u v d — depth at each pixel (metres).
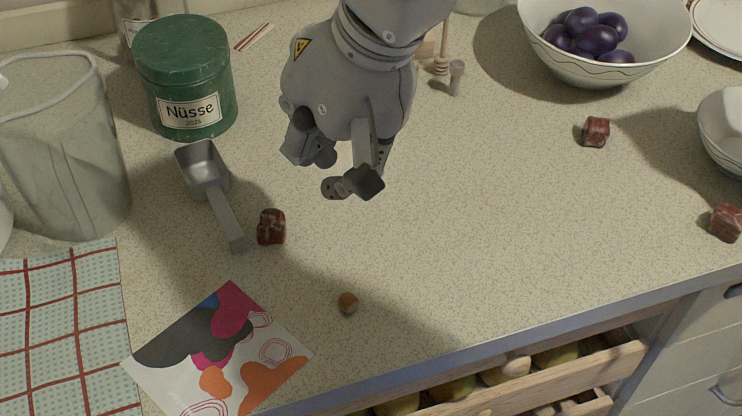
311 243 0.727
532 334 0.680
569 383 0.990
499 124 0.843
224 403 0.615
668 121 0.852
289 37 0.940
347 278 0.700
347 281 0.698
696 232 0.745
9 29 0.888
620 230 0.745
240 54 0.916
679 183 0.789
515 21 0.972
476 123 0.843
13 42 0.902
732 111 0.817
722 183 0.790
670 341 0.977
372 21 0.439
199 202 0.758
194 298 0.682
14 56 0.895
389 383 0.654
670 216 0.758
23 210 0.747
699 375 1.139
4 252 0.712
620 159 0.810
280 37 0.940
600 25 0.843
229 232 0.703
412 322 0.670
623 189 0.781
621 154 0.815
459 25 0.964
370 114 0.474
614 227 0.747
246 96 0.866
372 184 0.464
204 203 0.757
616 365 1.000
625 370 1.028
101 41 0.928
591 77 0.816
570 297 0.691
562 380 0.972
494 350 0.678
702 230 0.747
